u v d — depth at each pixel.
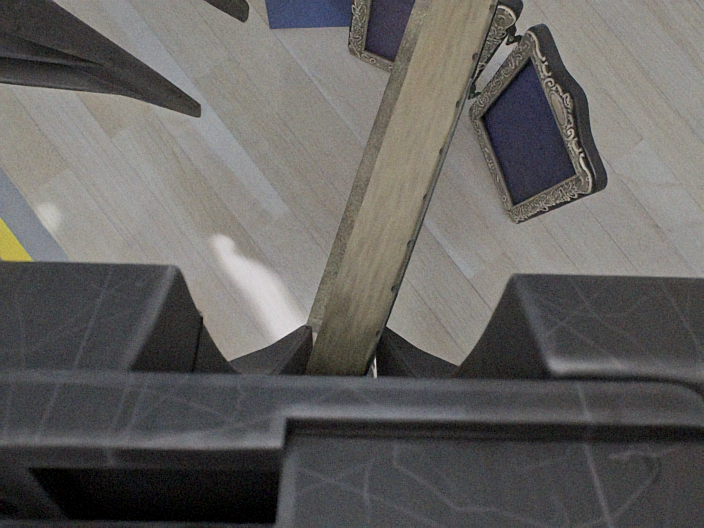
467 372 0.059
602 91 0.486
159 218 0.452
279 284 0.453
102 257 0.446
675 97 0.490
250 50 0.469
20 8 0.144
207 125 0.461
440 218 0.466
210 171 0.458
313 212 0.460
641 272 0.473
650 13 0.496
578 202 0.475
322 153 0.465
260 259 0.454
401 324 0.456
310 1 0.450
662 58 0.492
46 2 0.149
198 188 0.456
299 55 0.472
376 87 0.473
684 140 0.487
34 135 0.451
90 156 0.453
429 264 0.462
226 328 0.447
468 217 0.468
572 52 0.488
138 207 0.451
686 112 0.489
